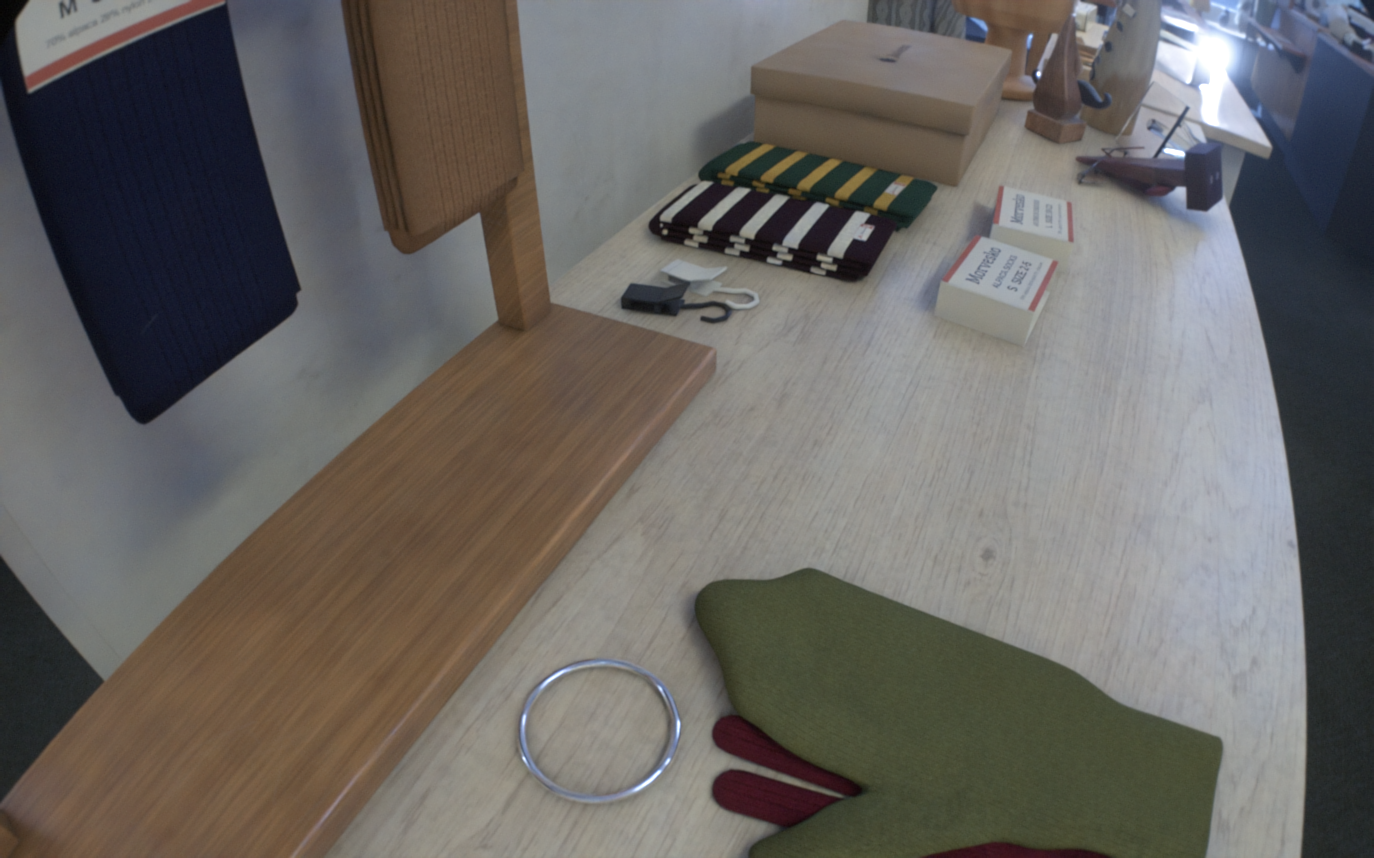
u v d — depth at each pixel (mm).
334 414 514
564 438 428
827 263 588
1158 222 702
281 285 287
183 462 406
